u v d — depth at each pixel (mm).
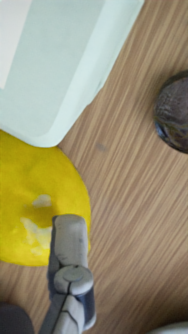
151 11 160
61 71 110
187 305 238
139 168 199
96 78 131
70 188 174
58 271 122
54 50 107
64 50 107
